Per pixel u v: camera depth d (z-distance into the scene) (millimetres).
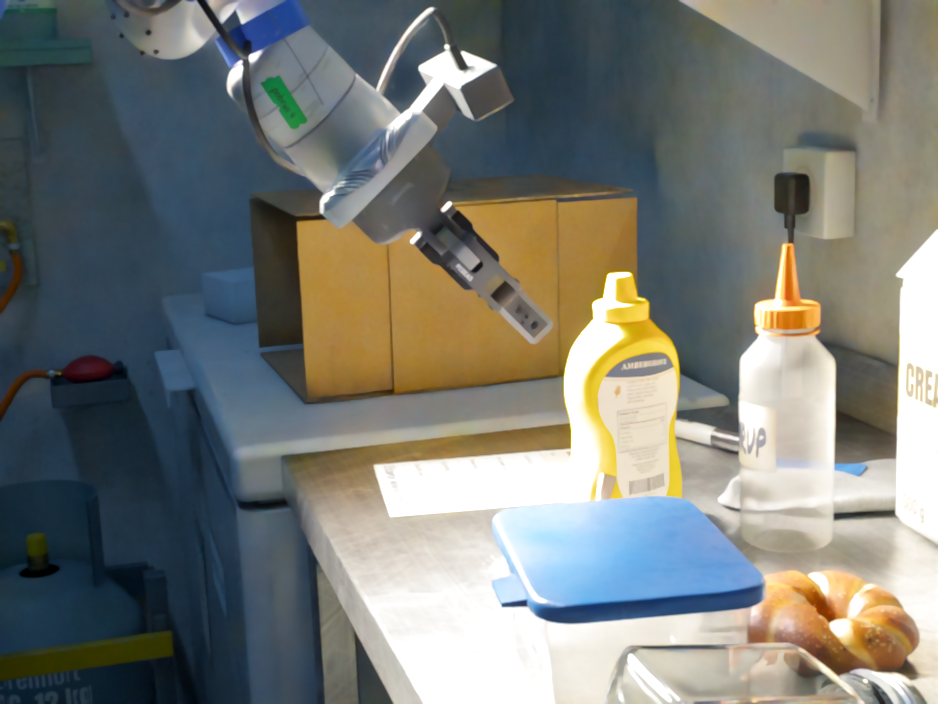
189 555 2196
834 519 1055
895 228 1285
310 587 1301
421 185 928
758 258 1550
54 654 1935
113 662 1960
